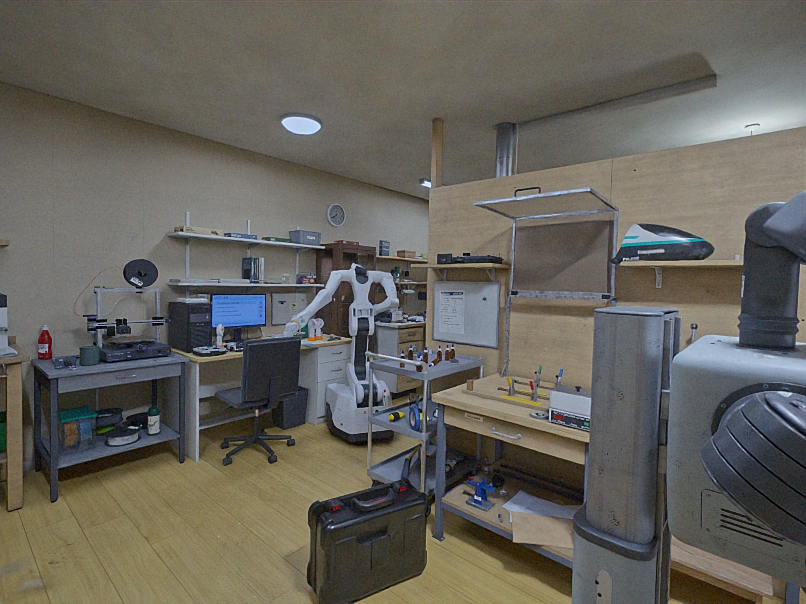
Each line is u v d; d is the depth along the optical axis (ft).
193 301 10.085
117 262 9.968
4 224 8.462
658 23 5.968
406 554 5.776
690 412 1.697
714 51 6.641
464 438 9.125
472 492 7.010
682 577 6.109
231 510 7.562
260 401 9.464
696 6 5.594
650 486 1.994
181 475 8.846
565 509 6.520
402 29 6.240
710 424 1.654
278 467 9.319
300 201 13.842
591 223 7.304
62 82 8.266
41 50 7.102
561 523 6.115
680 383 1.724
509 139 9.814
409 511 5.787
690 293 6.363
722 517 1.669
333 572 5.220
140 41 6.743
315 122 9.757
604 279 7.174
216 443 10.585
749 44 6.435
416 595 5.621
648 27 6.063
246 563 6.174
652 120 9.423
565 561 5.467
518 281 8.231
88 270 9.545
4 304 7.573
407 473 7.850
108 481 8.525
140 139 10.226
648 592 1.977
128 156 10.049
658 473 2.064
